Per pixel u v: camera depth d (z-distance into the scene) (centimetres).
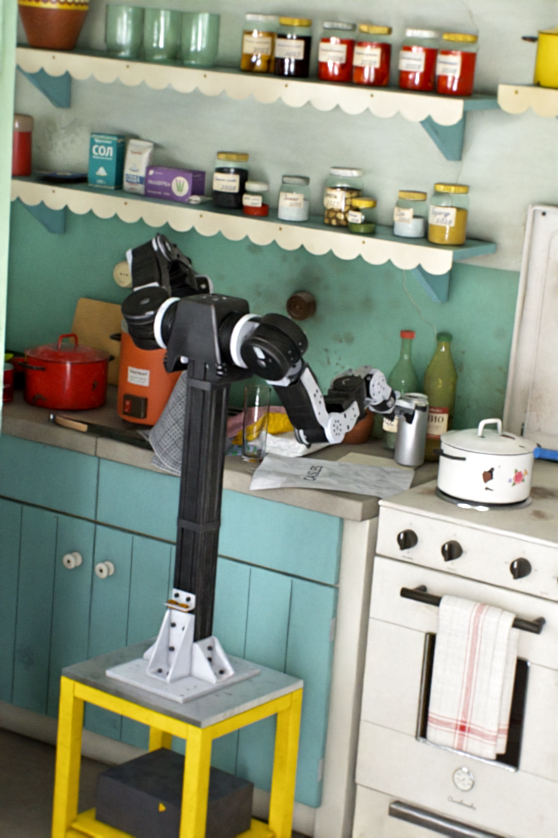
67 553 449.6
